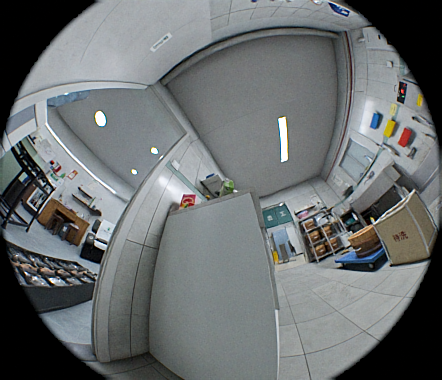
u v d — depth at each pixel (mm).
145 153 2100
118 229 272
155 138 1848
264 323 92
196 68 853
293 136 1714
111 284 132
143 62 285
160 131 1746
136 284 218
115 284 147
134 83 463
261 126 1627
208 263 274
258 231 276
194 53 603
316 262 1223
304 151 1976
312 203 2218
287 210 2698
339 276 356
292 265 1873
